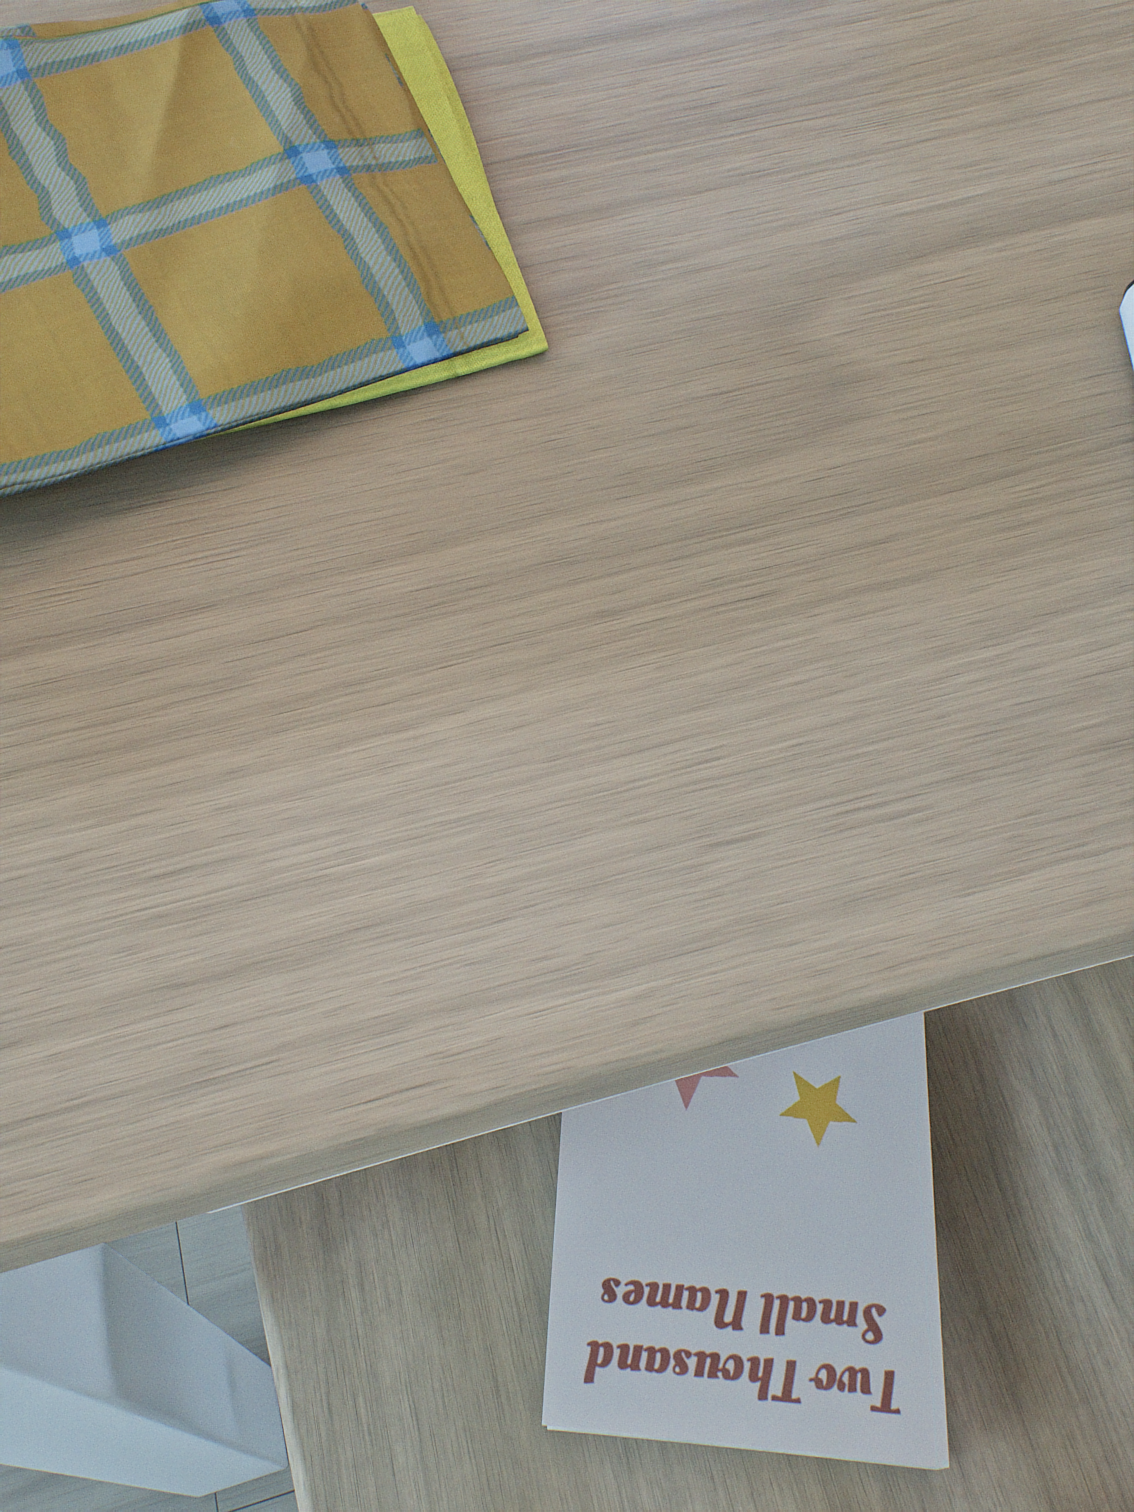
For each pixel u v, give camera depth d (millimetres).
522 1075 277
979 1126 567
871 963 287
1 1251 267
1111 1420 524
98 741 308
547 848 297
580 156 383
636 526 332
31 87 366
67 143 360
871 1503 512
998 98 392
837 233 372
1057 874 295
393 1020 282
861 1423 506
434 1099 275
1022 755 307
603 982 285
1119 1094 573
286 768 305
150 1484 779
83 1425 547
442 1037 280
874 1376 512
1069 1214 553
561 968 286
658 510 334
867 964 287
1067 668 316
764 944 289
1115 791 304
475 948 288
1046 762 306
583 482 338
